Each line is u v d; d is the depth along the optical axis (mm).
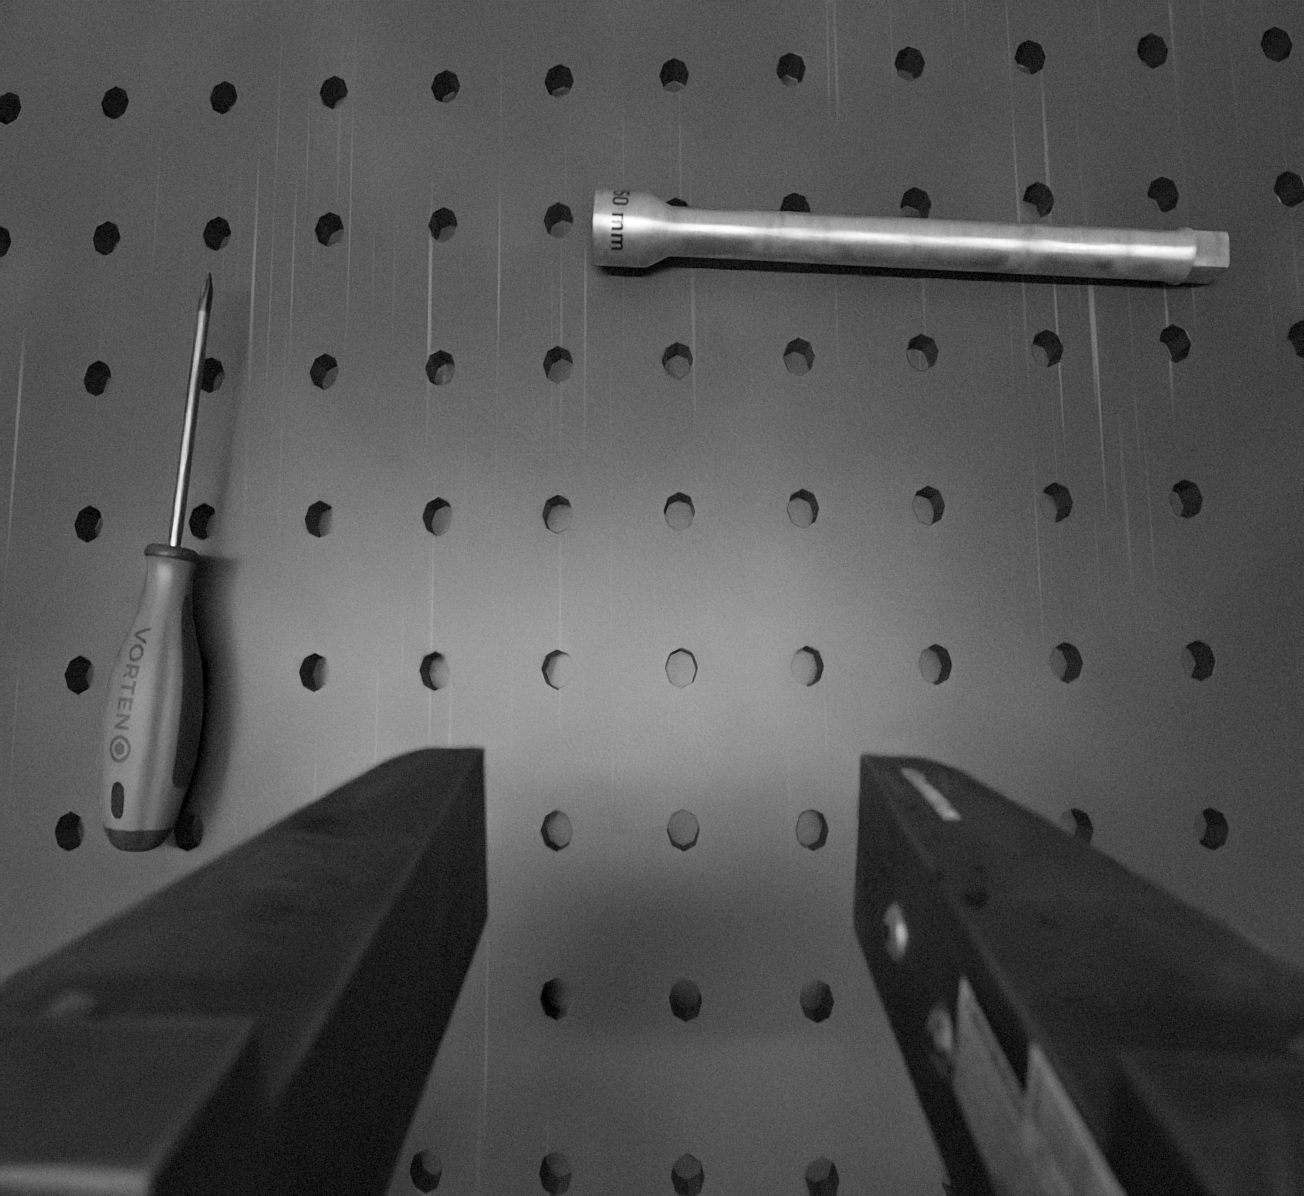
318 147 334
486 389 320
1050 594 301
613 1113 290
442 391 321
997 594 302
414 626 312
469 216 328
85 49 345
